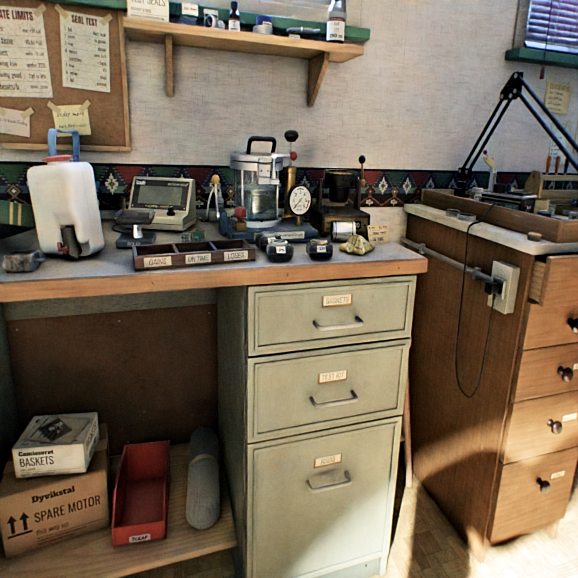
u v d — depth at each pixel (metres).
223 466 1.492
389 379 1.123
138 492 1.359
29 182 0.902
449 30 1.585
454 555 1.397
